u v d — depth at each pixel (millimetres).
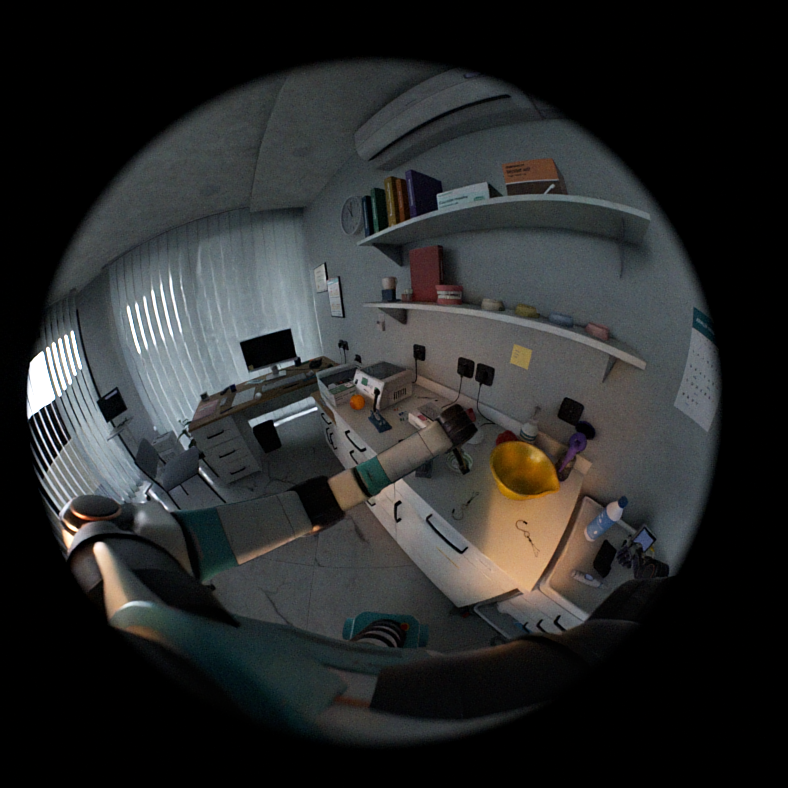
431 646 539
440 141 330
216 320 1642
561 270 359
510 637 386
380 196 603
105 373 926
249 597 768
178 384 1600
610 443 367
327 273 1647
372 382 959
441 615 702
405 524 826
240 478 1707
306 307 2168
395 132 321
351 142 553
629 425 296
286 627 116
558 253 338
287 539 221
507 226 417
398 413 924
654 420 204
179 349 1494
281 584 897
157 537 79
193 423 1288
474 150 292
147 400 1384
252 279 1684
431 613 724
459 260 649
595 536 287
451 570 597
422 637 543
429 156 431
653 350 177
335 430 1458
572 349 432
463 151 323
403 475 351
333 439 1654
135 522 74
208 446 1369
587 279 300
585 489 465
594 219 143
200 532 130
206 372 1780
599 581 171
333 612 766
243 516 190
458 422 362
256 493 1558
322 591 884
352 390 1042
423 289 758
